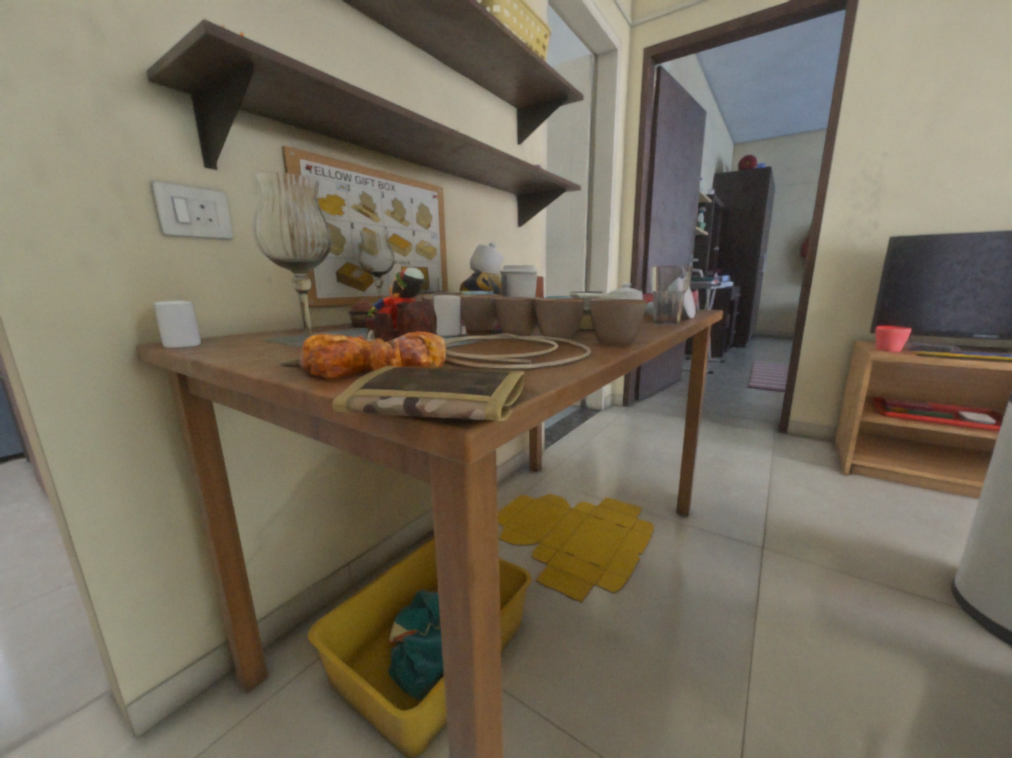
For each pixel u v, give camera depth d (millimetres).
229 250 795
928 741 750
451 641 388
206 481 735
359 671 890
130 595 735
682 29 2132
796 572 1183
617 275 2589
